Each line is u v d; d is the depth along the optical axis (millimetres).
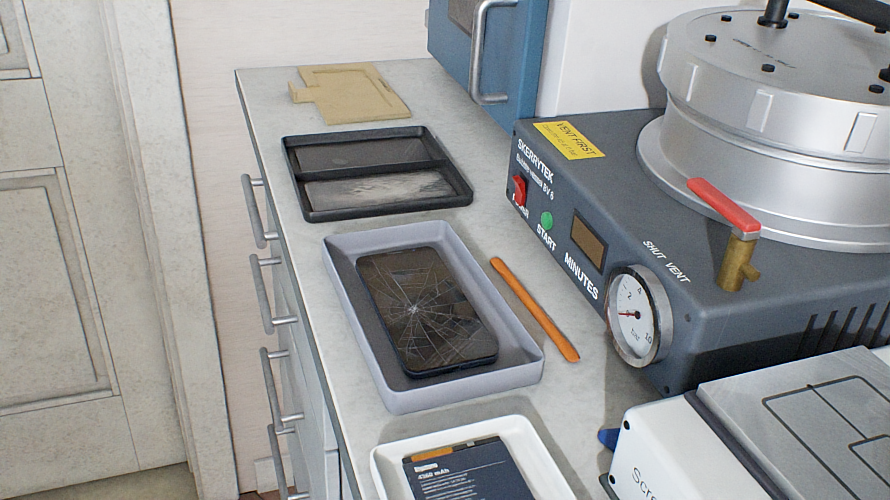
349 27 1055
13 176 1118
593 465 460
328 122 872
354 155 797
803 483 350
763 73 501
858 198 504
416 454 456
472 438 468
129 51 962
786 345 484
